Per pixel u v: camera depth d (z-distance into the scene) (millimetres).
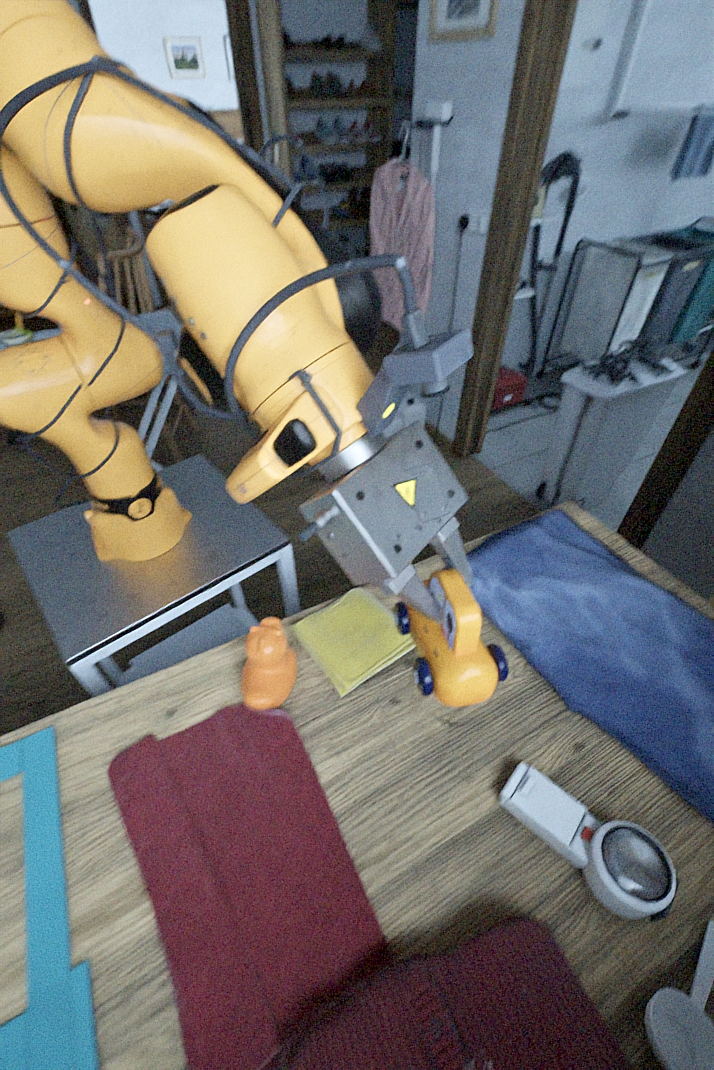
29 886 454
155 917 432
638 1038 383
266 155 3840
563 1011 357
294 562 1956
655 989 403
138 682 610
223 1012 390
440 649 366
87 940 429
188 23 5937
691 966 413
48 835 484
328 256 385
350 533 326
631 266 2404
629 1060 375
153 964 417
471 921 436
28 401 643
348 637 643
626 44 2090
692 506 1480
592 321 2692
